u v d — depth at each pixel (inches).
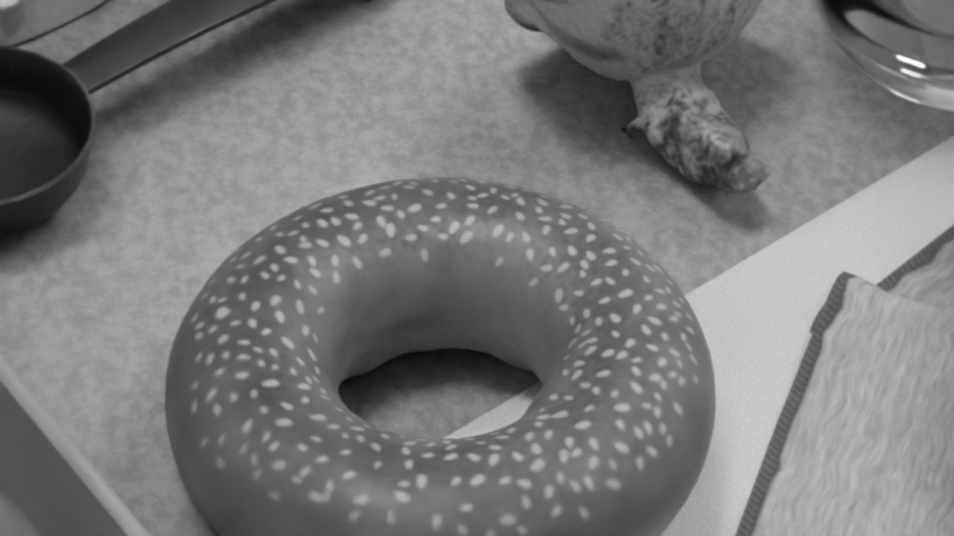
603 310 16.40
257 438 15.36
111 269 18.27
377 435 15.50
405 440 15.49
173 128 19.40
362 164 19.29
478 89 20.02
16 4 19.78
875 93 20.39
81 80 18.74
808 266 18.70
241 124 19.50
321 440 15.31
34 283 18.10
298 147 19.36
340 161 19.29
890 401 17.57
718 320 18.22
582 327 16.38
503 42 20.46
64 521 15.45
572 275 16.72
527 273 16.88
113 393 17.42
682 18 18.63
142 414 17.30
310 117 19.62
